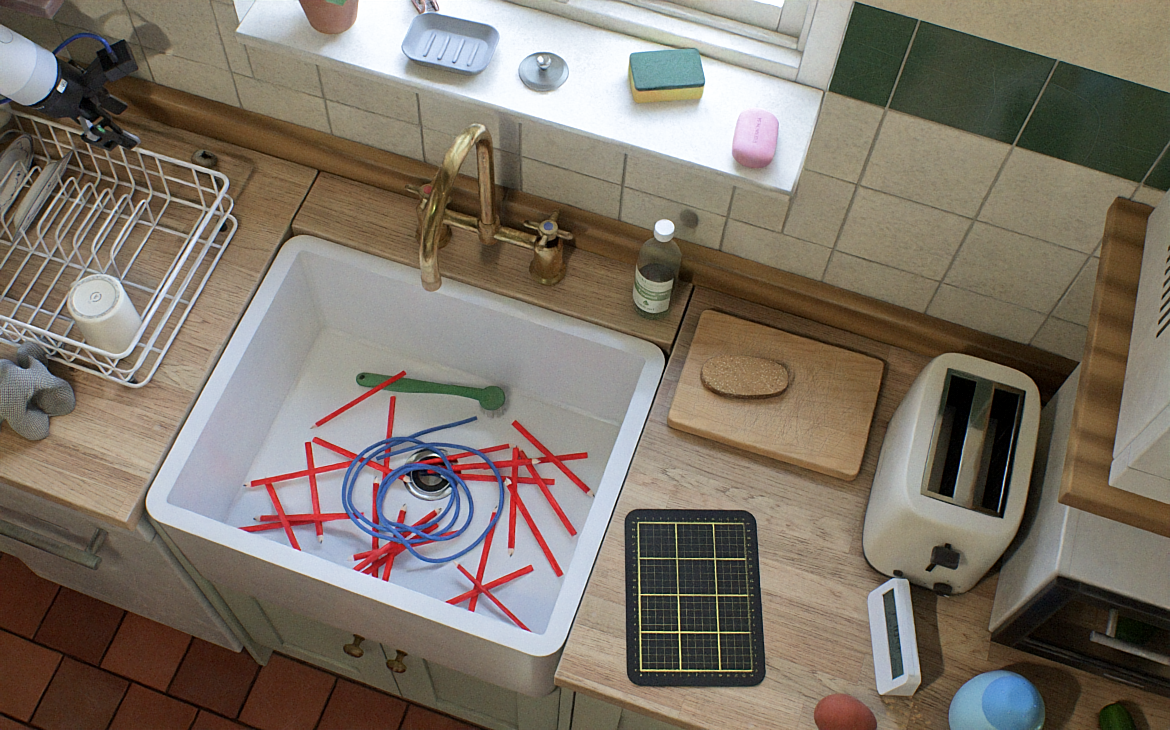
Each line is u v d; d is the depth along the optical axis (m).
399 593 1.651
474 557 1.917
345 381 2.052
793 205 1.690
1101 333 1.370
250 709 2.453
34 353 1.734
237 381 1.821
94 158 1.875
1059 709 1.590
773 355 1.799
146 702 2.451
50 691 2.454
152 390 1.768
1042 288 1.659
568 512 1.956
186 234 1.893
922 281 1.735
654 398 1.834
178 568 1.970
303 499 1.953
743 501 1.716
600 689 1.589
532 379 2.005
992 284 1.688
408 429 2.015
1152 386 1.224
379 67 1.720
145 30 1.843
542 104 1.697
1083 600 1.415
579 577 1.669
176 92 1.946
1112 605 1.401
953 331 1.782
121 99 1.976
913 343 1.819
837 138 1.548
